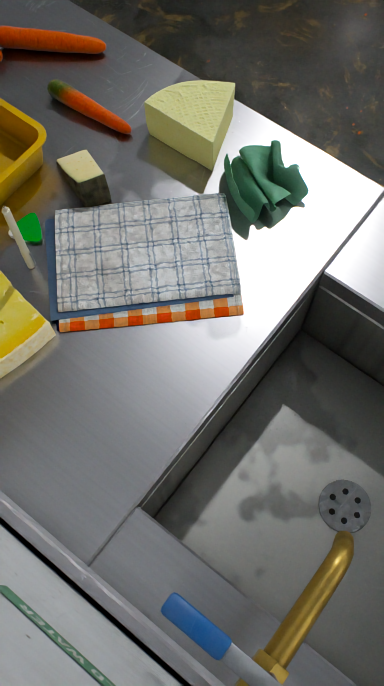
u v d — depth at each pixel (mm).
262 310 872
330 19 2301
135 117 1002
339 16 2308
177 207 923
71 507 768
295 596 916
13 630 310
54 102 1013
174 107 925
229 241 900
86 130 992
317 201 942
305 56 2231
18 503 770
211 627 474
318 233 921
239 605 727
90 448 797
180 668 613
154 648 619
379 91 2171
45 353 846
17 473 784
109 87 1026
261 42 2256
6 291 864
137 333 858
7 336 824
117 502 771
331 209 937
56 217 917
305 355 1062
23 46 1039
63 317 860
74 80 1031
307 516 960
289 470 987
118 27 2281
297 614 513
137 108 1009
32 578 505
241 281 890
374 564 934
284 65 2214
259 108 2139
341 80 2189
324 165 968
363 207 939
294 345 1069
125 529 759
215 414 862
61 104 1012
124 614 631
